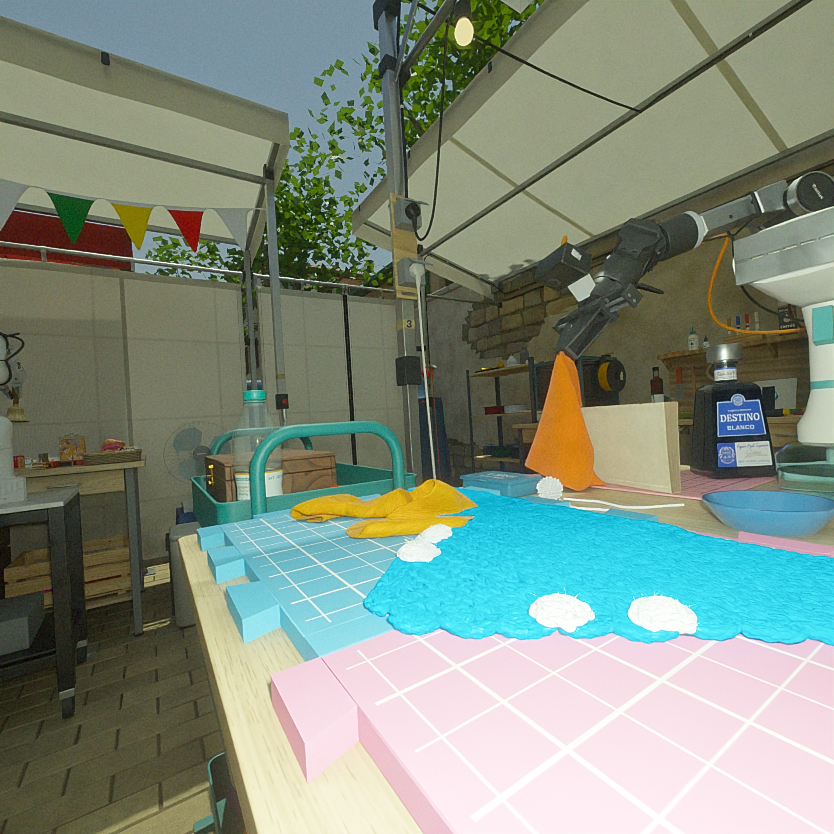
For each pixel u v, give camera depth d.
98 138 1.823
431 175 2.667
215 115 1.815
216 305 2.666
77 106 1.773
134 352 2.424
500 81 1.848
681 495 0.472
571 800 0.102
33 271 2.198
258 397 0.564
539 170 2.473
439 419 3.907
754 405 0.549
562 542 0.281
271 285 2.207
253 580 0.282
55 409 2.224
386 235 3.364
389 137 1.179
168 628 1.855
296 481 0.662
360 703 0.141
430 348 4.950
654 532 0.293
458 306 4.474
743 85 1.834
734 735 0.118
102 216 2.360
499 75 1.852
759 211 0.666
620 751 0.115
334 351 3.059
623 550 0.262
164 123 1.918
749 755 0.111
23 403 2.157
